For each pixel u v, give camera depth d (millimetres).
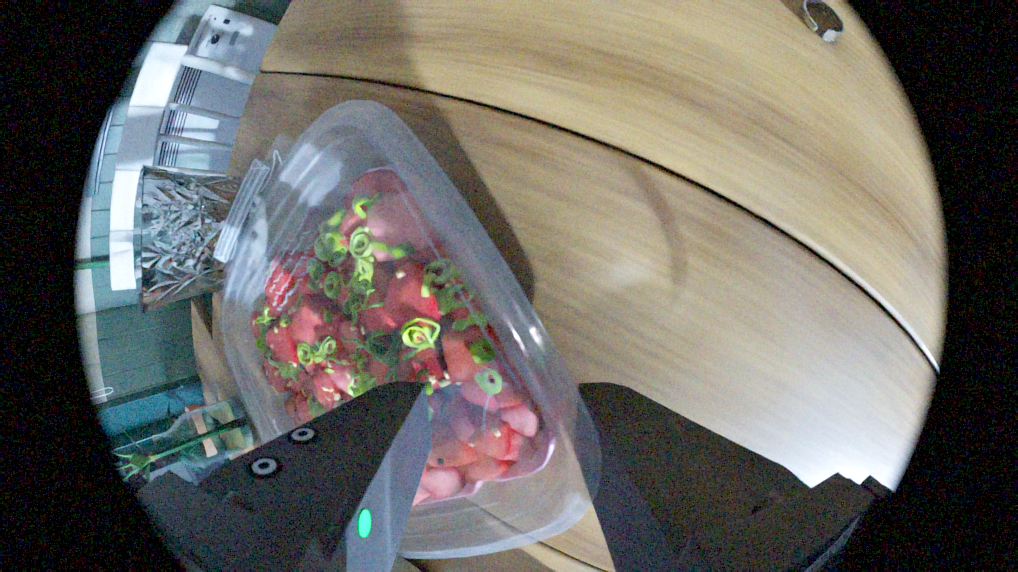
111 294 531
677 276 104
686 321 104
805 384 87
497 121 121
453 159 129
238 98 731
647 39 96
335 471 52
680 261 102
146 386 485
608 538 59
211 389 614
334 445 61
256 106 191
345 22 148
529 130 117
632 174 105
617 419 77
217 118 366
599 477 72
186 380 615
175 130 569
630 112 103
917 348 59
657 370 109
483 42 119
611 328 114
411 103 135
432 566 170
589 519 124
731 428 99
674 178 101
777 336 91
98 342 397
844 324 79
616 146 108
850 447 76
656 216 104
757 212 92
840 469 78
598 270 113
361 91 145
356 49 145
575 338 119
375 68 141
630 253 109
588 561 127
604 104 106
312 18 161
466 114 125
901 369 64
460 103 126
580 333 118
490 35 117
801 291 87
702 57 89
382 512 53
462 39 122
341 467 53
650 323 108
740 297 96
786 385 90
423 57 130
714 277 99
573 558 131
